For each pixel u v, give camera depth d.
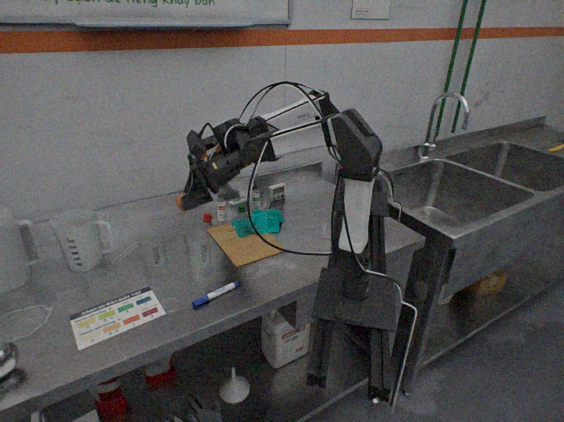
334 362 1.603
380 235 1.209
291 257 1.162
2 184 1.131
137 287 1.025
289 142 0.819
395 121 1.938
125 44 1.149
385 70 1.757
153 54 1.203
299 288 1.032
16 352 0.767
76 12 1.042
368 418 1.632
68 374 0.779
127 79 1.193
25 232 1.155
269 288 1.030
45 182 1.190
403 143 2.045
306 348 1.614
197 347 1.662
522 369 1.873
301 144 0.807
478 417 1.645
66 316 0.925
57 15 1.023
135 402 1.426
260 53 1.394
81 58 1.105
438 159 1.980
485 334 2.073
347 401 1.701
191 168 0.859
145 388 1.479
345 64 1.620
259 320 1.813
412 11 1.697
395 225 1.348
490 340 2.035
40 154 1.151
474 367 1.877
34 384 0.757
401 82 1.845
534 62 2.402
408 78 1.859
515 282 2.168
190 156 0.925
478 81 2.172
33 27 1.019
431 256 1.434
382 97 1.819
